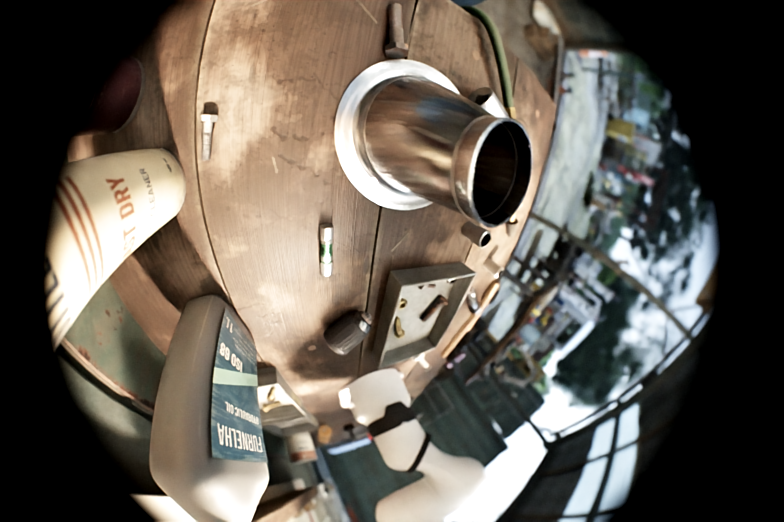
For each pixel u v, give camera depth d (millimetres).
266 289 181
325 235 166
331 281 213
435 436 2410
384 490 1587
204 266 135
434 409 2863
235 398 108
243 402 117
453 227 247
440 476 219
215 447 56
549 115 192
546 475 989
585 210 3594
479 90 132
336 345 220
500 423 2545
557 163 1727
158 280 111
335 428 677
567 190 2295
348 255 204
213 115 71
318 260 191
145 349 111
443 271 263
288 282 189
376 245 213
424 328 371
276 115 101
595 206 2742
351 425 698
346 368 346
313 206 158
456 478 208
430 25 82
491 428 2451
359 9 61
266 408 303
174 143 69
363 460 1971
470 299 361
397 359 345
